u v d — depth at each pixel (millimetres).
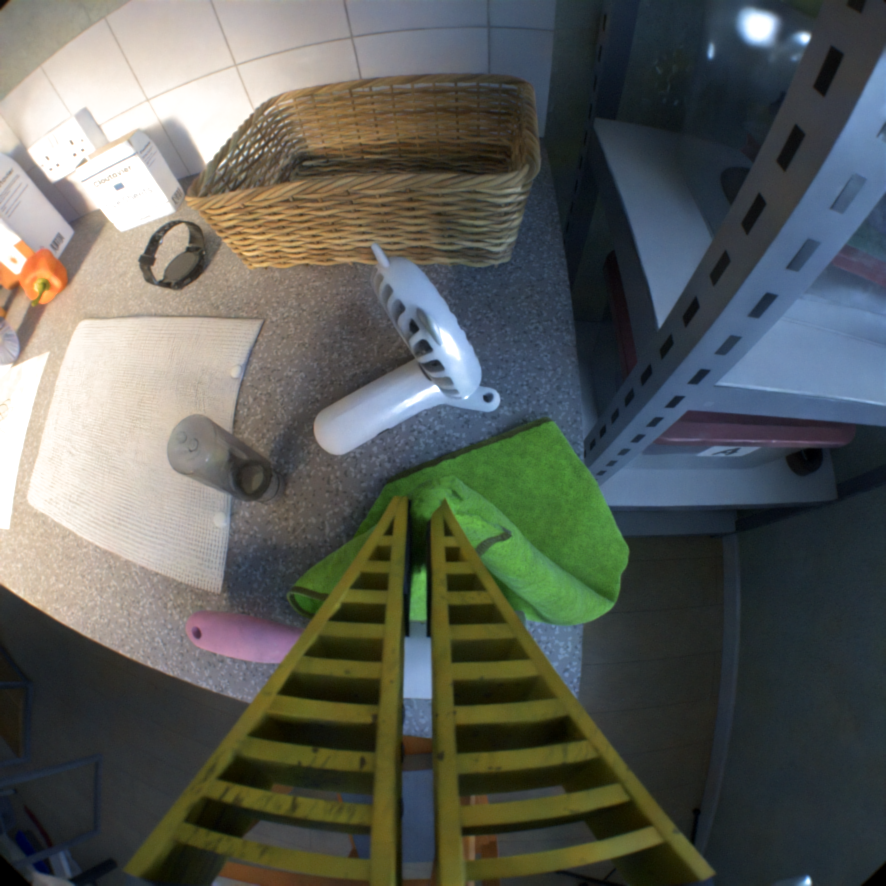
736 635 893
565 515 256
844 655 485
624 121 382
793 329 250
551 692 61
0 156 262
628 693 936
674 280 270
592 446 410
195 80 319
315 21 276
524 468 271
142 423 309
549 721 57
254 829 803
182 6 217
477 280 337
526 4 257
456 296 332
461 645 72
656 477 638
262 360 323
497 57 324
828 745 425
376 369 311
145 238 418
